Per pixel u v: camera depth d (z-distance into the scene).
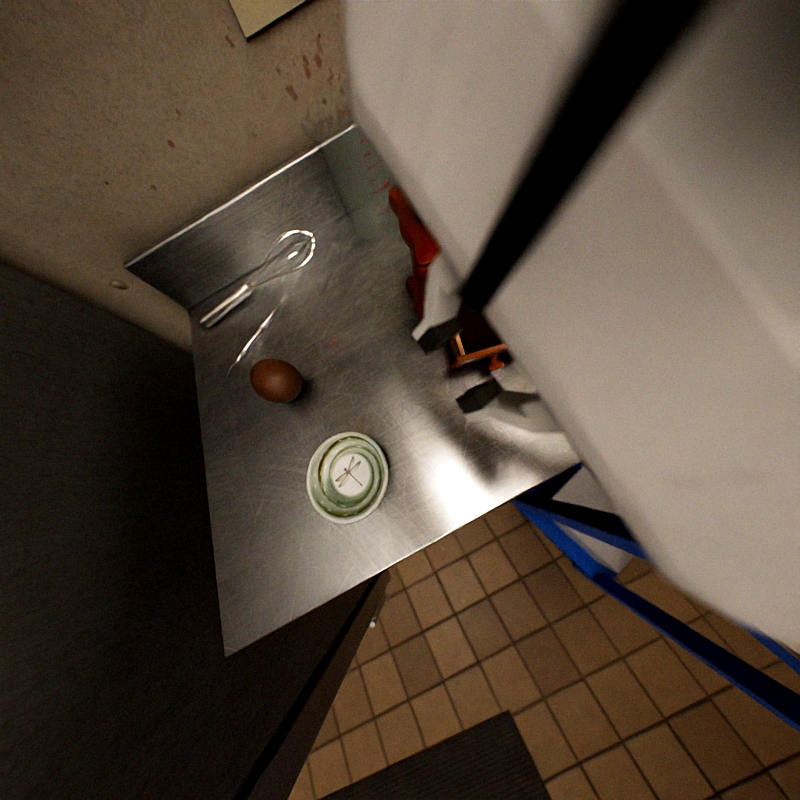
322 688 0.381
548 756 0.691
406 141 0.059
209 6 0.236
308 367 0.316
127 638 0.226
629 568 0.797
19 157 0.255
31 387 0.259
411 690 0.814
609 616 0.765
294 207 0.387
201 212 0.357
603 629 0.759
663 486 0.052
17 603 0.186
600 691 0.713
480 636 0.822
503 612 0.832
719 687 0.664
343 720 0.828
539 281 0.051
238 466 0.285
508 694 0.756
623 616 0.758
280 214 0.386
